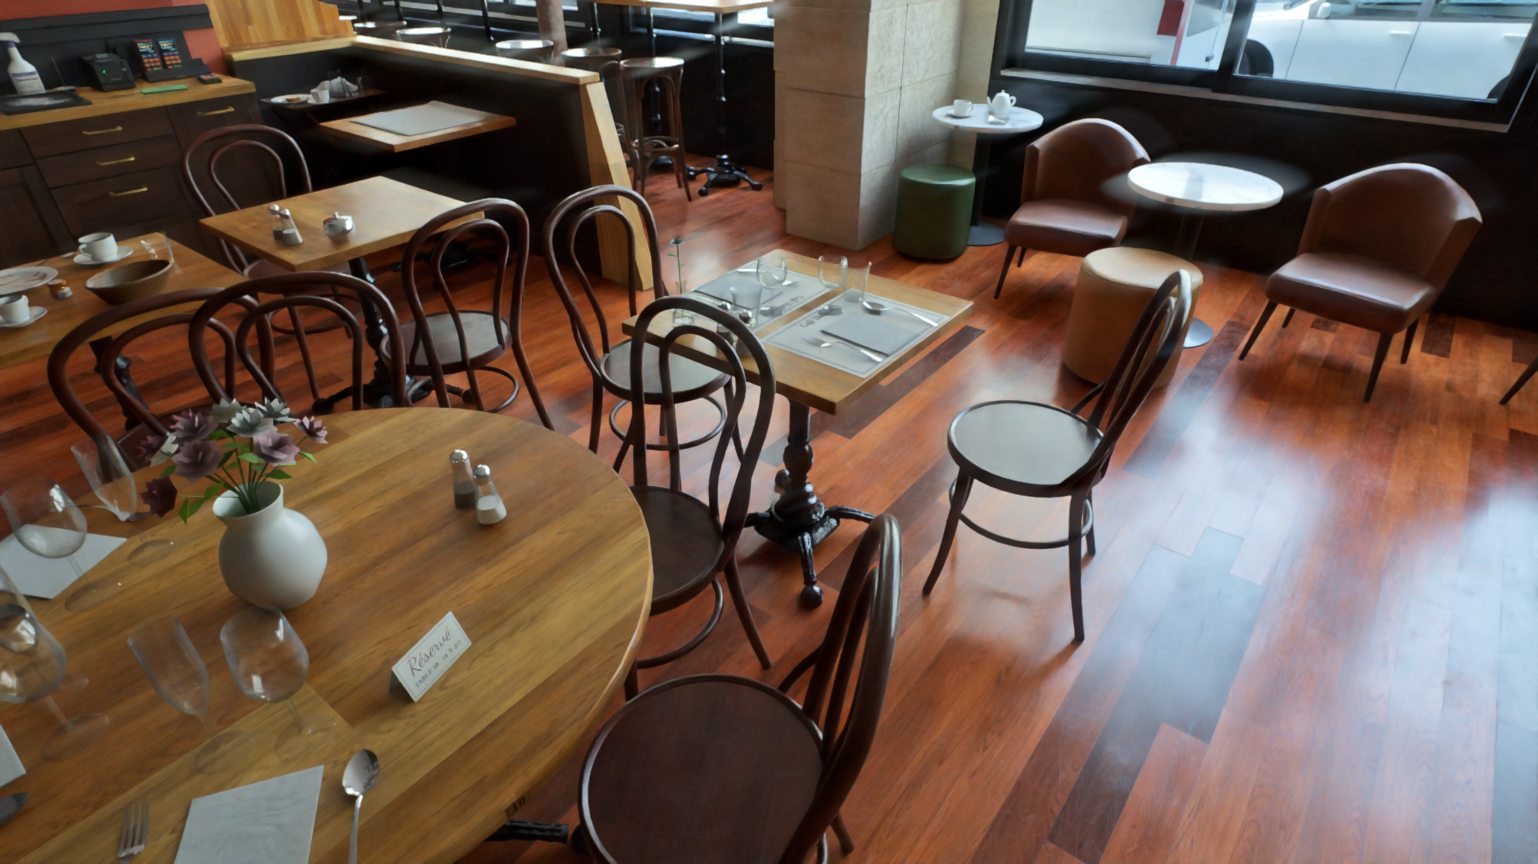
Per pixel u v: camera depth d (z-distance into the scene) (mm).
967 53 4672
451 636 1134
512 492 1457
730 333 1910
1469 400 3167
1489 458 2839
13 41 3684
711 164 6041
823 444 2926
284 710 1066
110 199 3715
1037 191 3993
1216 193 3219
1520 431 2981
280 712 1063
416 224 2652
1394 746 1876
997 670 2065
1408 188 3210
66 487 2727
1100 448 1847
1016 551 2442
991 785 1797
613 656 1140
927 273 4263
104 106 3564
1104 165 3894
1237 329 3696
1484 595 2281
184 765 998
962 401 3174
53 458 2869
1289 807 1751
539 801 1769
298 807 947
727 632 2176
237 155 4055
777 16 4589
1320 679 2038
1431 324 3732
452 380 3327
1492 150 3484
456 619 1200
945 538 2196
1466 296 3753
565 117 3867
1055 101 4490
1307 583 2324
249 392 3252
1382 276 3179
